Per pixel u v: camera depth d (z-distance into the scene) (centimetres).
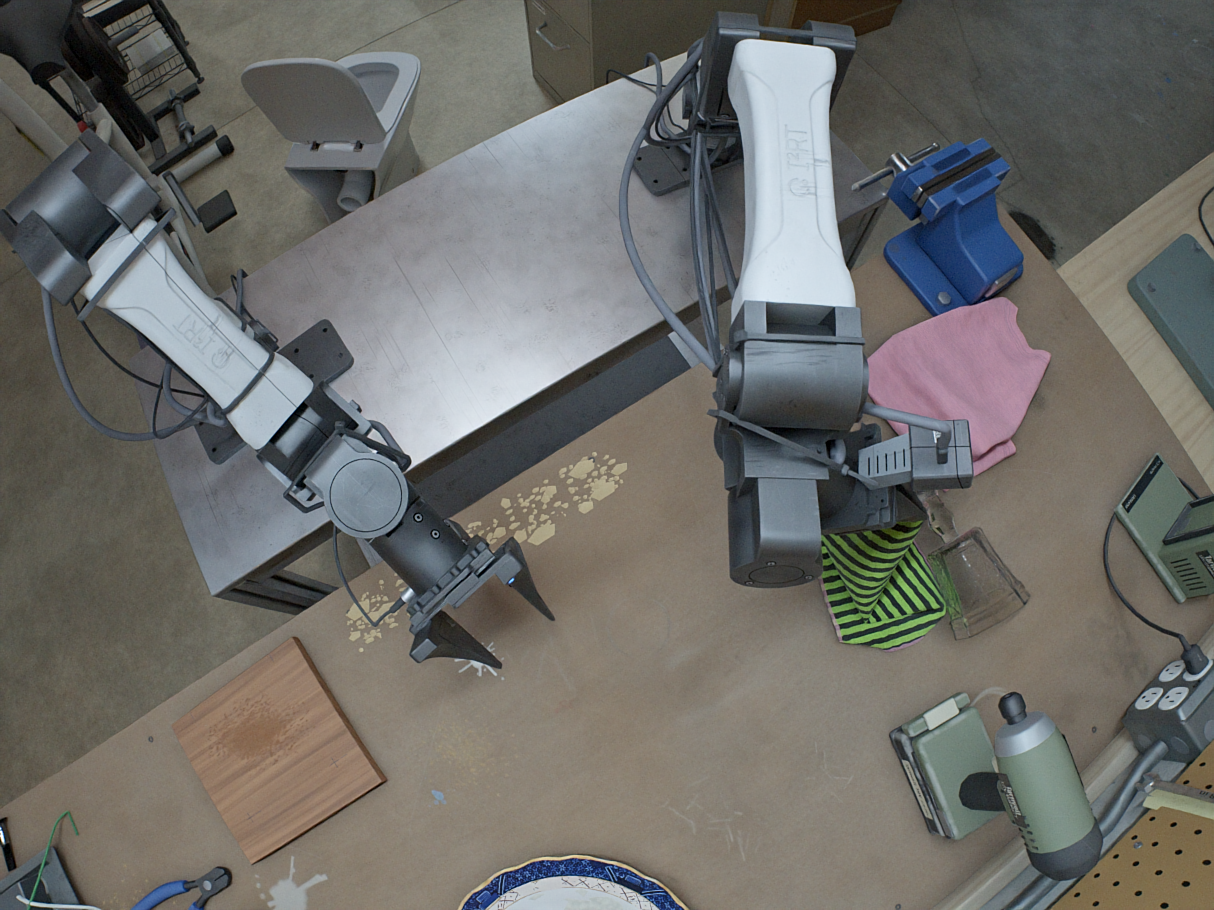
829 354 37.6
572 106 86.1
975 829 58.1
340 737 65.4
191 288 40.3
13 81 214.6
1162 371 84.4
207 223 167.7
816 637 70.1
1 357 178.7
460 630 59.7
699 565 72.2
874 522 48.7
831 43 39.4
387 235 80.5
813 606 70.9
